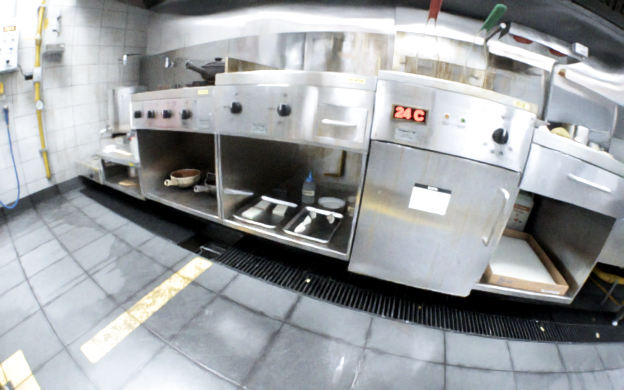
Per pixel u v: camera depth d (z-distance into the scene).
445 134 0.632
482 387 0.530
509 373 0.552
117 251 1.040
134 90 1.706
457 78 1.007
